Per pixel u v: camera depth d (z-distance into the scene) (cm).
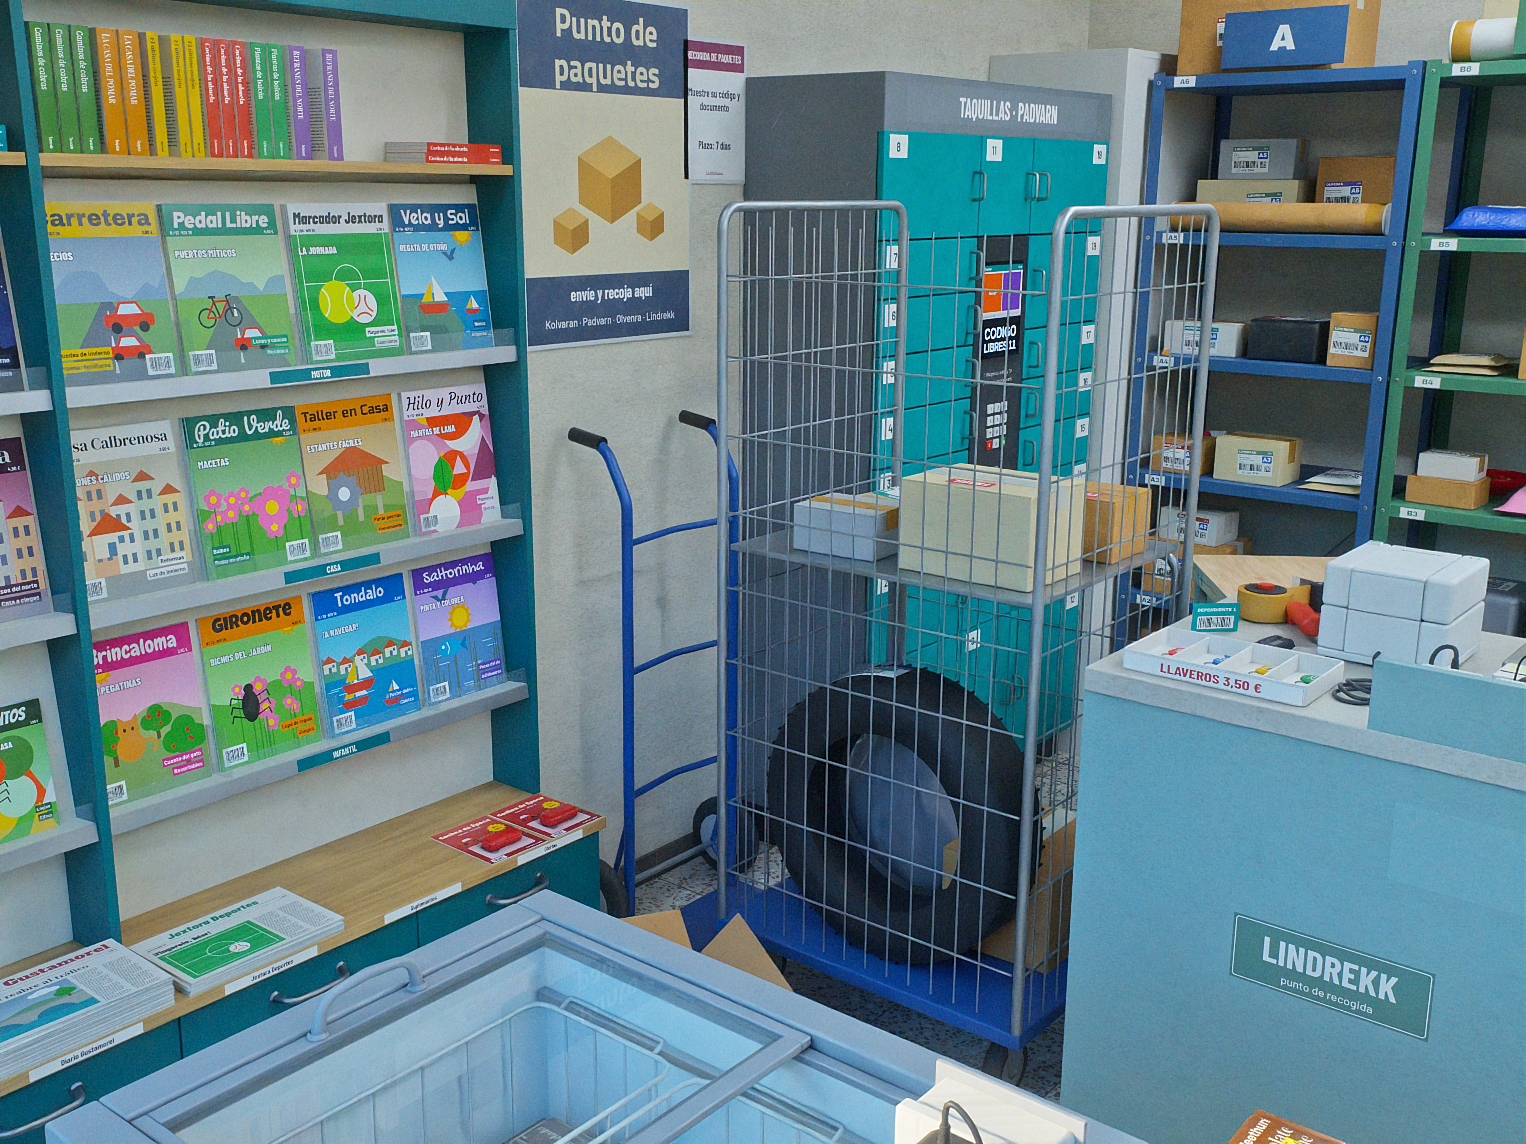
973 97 359.0
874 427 350.2
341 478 277.8
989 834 275.9
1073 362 418.7
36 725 240.7
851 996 321.8
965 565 269.5
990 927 281.0
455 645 304.4
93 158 226.1
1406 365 409.8
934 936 287.7
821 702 295.4
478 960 162.4
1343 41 385.5
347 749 279.6
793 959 304.2
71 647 238.2
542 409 322.5
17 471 233.6
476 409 300.8
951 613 389.3
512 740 319.2
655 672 364.4
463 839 296.0
